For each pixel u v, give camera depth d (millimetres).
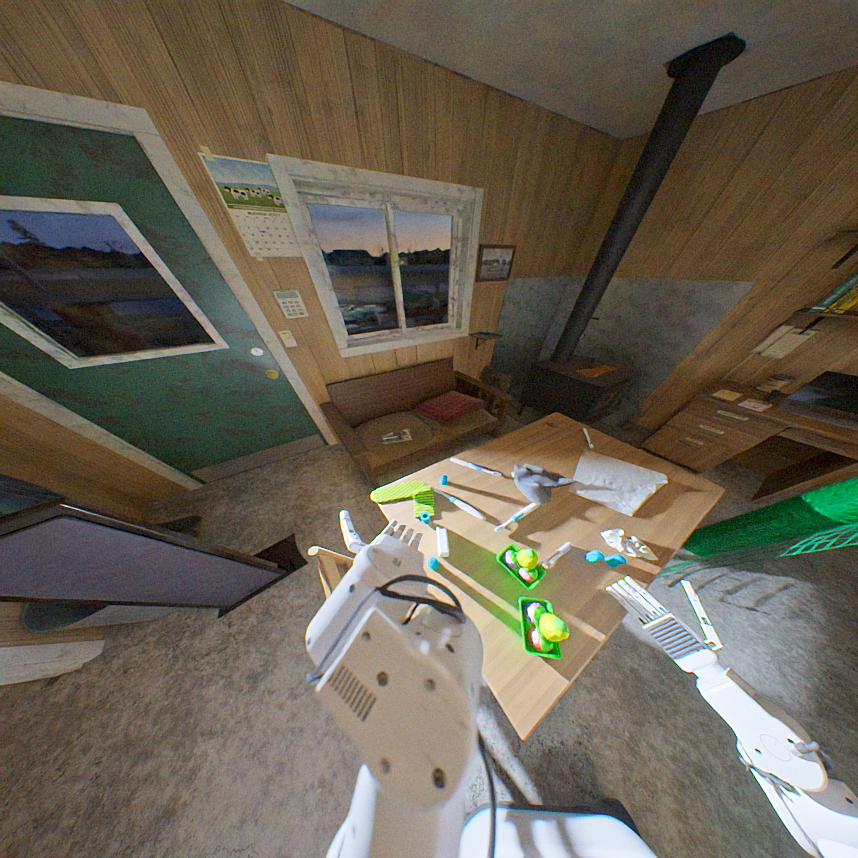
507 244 1659
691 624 1044
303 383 1586
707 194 1407
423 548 720
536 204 1569
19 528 446
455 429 1748
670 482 926
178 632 1035
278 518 1496
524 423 2346
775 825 672
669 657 958
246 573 960
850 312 1184
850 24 812
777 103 1136
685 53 915
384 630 173
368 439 1629
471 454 1071
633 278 1828
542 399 2107
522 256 1790
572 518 800
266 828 674
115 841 661
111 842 659
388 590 195
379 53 871
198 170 844
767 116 1168
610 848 505
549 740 794
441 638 185
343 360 1621
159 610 1029
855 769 744
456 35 837
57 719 839
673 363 1874
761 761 351
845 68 998
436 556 700
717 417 1475
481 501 860
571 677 494
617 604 599
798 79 1058
